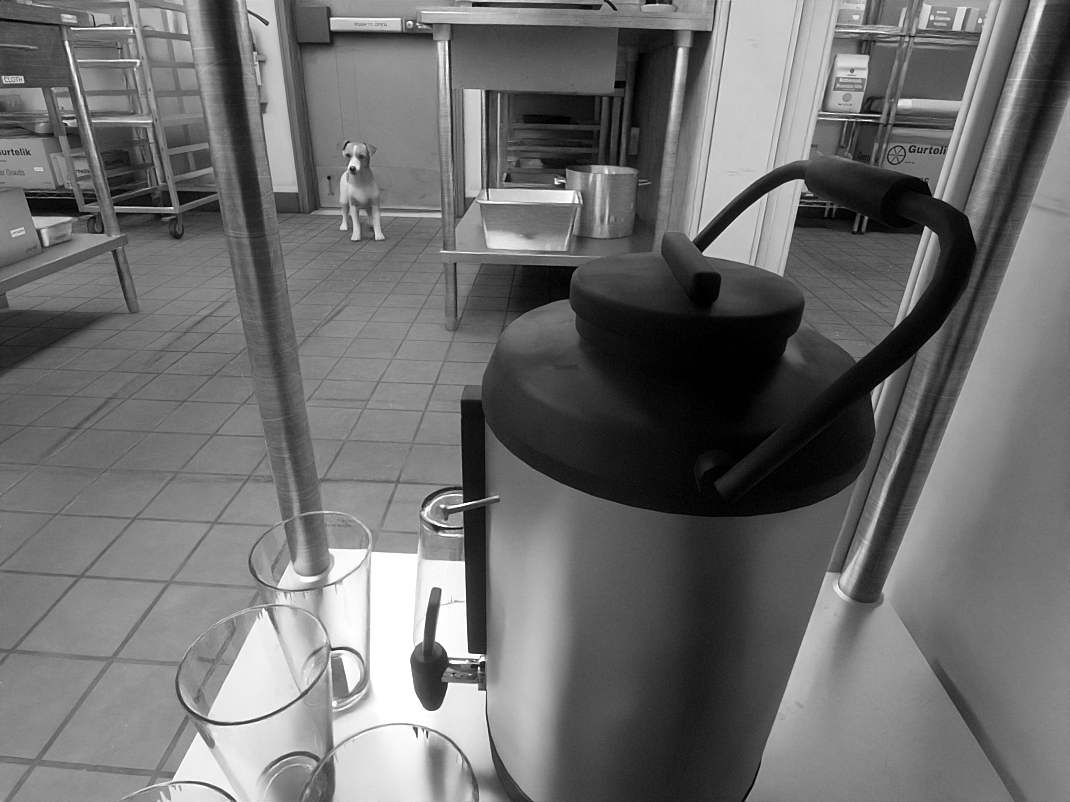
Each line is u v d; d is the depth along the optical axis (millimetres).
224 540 1067
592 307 296
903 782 456
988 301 470
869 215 272
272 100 3397
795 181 1606
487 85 1906
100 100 3425
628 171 2146
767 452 227
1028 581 489
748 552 273
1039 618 475
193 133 3493
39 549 1030
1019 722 489
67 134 3369
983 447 549
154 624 897
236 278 490
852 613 608
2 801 663
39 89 3406
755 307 281
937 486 612
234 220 465
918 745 483
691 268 284
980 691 536
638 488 259
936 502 612
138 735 742
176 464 1272
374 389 1603
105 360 1726
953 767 466
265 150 461
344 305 2189
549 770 379
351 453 1327
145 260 2676
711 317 269
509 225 1854
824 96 3332
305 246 2946
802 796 446
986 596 536
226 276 2480
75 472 1235
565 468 274
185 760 459
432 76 3407
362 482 1233
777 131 1517
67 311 2080
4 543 1040
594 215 2032
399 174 3658
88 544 1046
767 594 290
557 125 2871
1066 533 454
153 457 1292
